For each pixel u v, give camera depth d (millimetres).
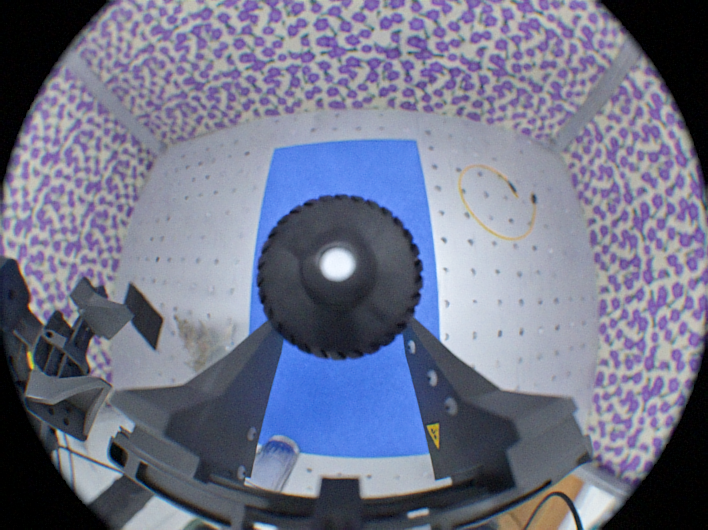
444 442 58
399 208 351
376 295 73
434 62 280
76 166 183
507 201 348
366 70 321
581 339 267
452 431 54
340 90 374
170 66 219
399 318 75
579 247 313
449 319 306
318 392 288
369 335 73
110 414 233
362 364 296
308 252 59
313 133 412
